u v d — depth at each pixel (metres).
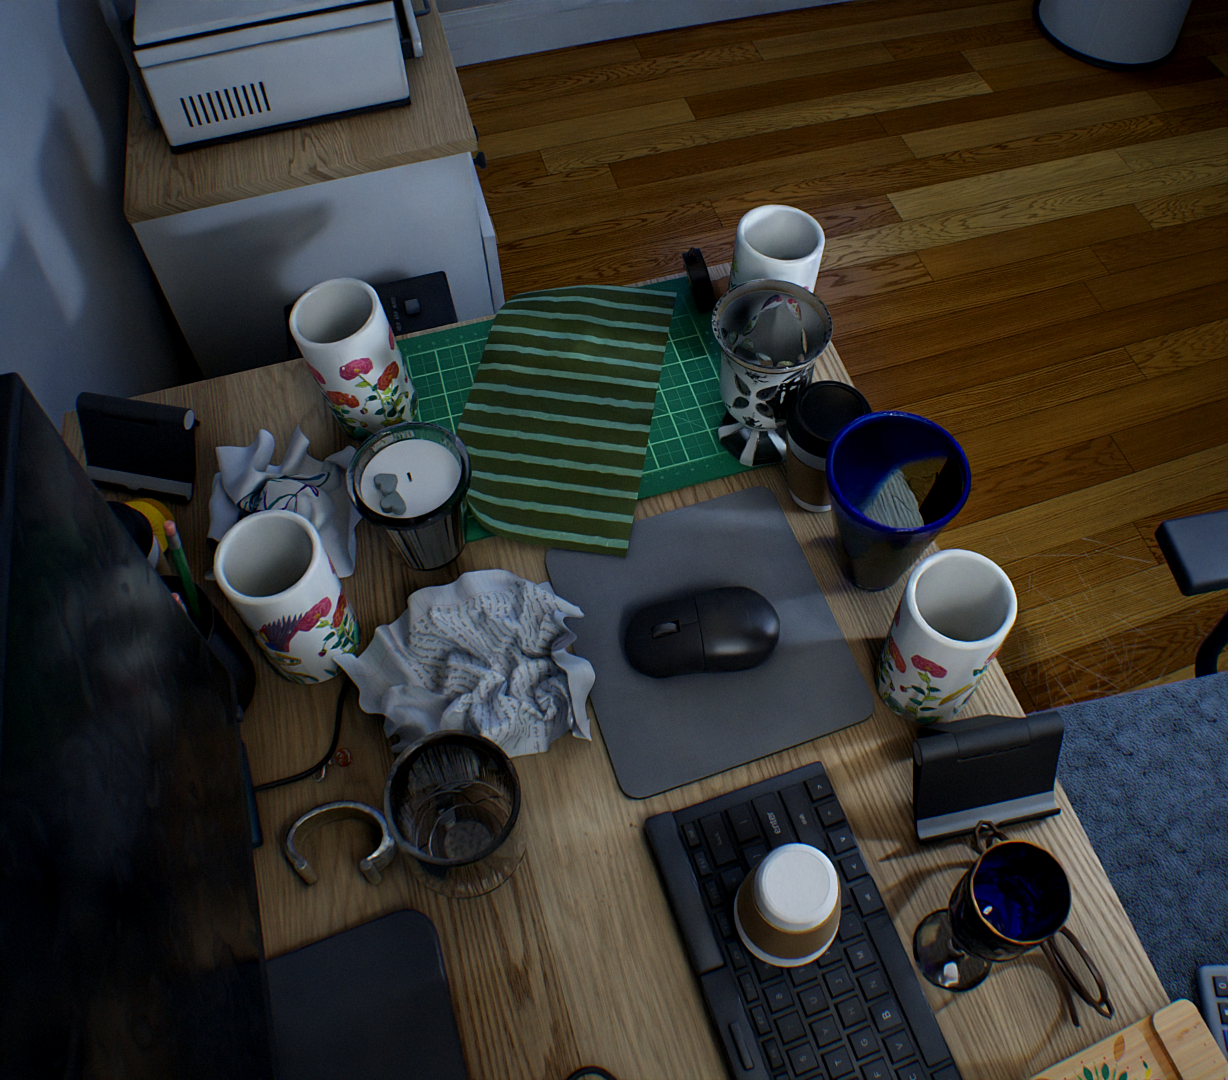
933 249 2.122
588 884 0.691
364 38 1.330
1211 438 1.837
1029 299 2.041
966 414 1.867
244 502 0.819
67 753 0.397
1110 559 1.685
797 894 0.576
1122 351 1.962
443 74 1.475
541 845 0.707
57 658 0.412
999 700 0.775
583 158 2.279
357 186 1.397
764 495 0.883
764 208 0.915
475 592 0.785
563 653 0.770
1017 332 1.988
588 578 0.833
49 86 1.204
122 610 0.504
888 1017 0.626
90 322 1.185
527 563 0.845
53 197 1.142
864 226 2.160
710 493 0.889
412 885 0.688
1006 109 2.413
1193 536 0.950
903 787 0.735
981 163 2.291
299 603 0.696
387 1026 0.620
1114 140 2.354
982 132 2.358
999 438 1.835
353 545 0.834
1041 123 2.384
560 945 0.666
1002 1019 0.637
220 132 1.361
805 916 0.568
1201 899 0.922
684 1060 0.623
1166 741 1.018
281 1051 0.608
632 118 2.366
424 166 1.408
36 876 0.344
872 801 0.728
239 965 0.528
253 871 0.604
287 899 0.678
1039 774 0.712
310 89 1.358
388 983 0.636
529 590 0.795
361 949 0.648
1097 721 1.033
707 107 2.394
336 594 0.739
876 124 2.367
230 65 1.296
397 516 0.770
